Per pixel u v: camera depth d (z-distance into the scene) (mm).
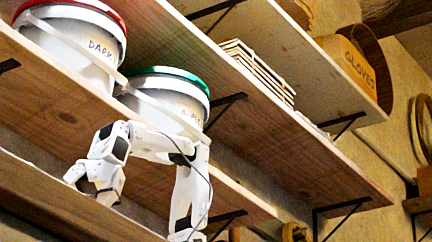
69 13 1833
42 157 1976
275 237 2715
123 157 1319
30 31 1847
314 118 3119
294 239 2813
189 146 1428
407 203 3710
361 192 2900
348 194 2915
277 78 2529
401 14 3790
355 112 3080
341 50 2940
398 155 3844
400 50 4226
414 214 3778
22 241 949
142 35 2174
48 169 1982
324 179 2824
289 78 2903
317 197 2937
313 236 2972
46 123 1876
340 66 2914
